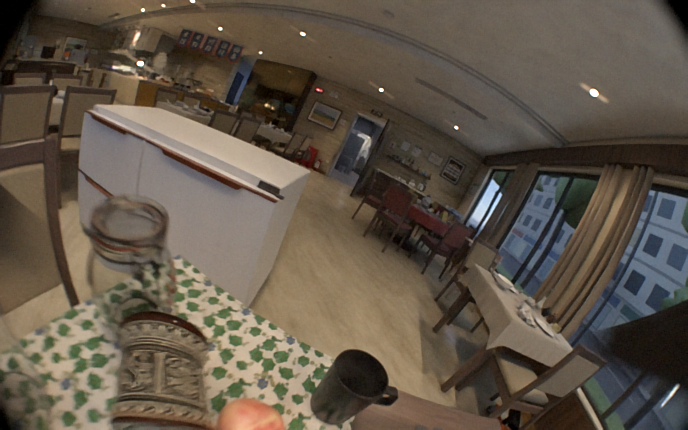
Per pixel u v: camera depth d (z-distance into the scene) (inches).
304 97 241.98
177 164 28.77
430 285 118.28
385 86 175.77
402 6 67.38
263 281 56.64
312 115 251.08
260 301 55.25
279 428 7.35
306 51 161.19
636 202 36.40
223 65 252.91
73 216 34.23
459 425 13.15
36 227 6.98
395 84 159.28
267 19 111.23
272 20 111.58
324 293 71.70
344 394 9.10
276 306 56.63
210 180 29.75
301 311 59.59
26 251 5.95
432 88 129.93
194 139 34.26
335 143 255.38
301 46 151.93
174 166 28.86
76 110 25.90
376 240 142.36
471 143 201.21
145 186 29.89
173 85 188.72
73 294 11.84
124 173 28.90
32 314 11.97
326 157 261.79
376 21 88.31
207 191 30.33
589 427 23.51
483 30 57.49
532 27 39.92
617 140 48.70
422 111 194.08
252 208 31.21
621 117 38.44
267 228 32.65
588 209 60.19
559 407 37.58
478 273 66.89
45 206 7.78
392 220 128.64
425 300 99.64
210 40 167.86
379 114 236.10
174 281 9.62
